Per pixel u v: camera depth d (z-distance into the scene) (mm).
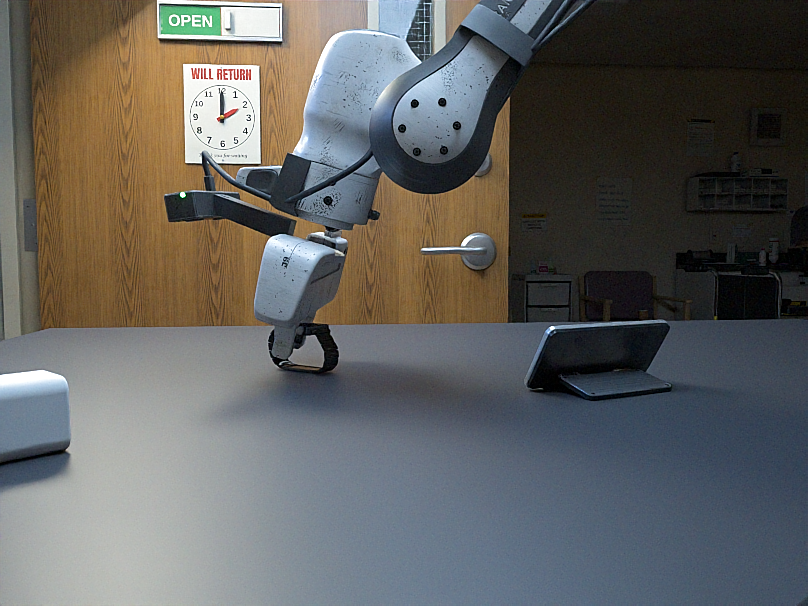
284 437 442
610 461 389
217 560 264
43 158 1437
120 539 283
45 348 863
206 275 1490
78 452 408
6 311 1488
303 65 1480
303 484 351
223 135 1470
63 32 1424
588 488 344
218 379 647
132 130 1452
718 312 3098
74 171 1446
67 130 1438
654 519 303
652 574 251
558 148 5100
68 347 872
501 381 634
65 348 863
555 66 5054
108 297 1472
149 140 1458
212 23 1451
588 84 5081
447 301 1551
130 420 487
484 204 1544
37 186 1440
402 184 568
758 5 3848
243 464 385
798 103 5206
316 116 631
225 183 1481
